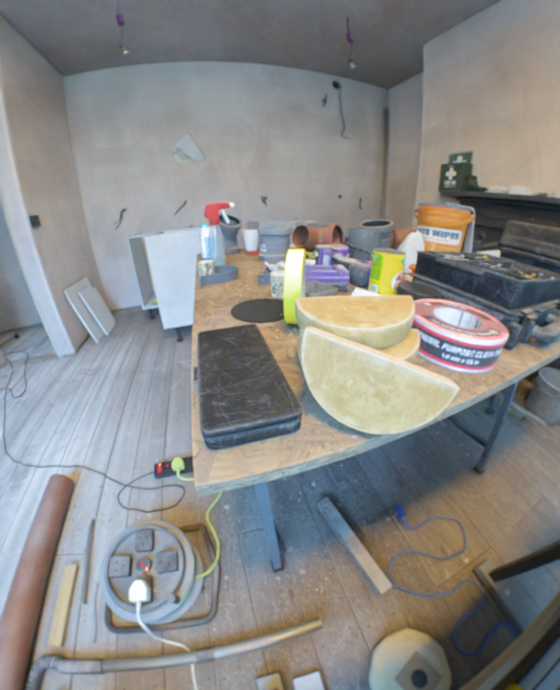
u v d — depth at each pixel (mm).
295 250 350
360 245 713
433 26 1007
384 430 186
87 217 2124
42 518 605
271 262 876
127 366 1653
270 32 1313
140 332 2146
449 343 262
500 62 831
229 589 561
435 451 942
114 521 725
